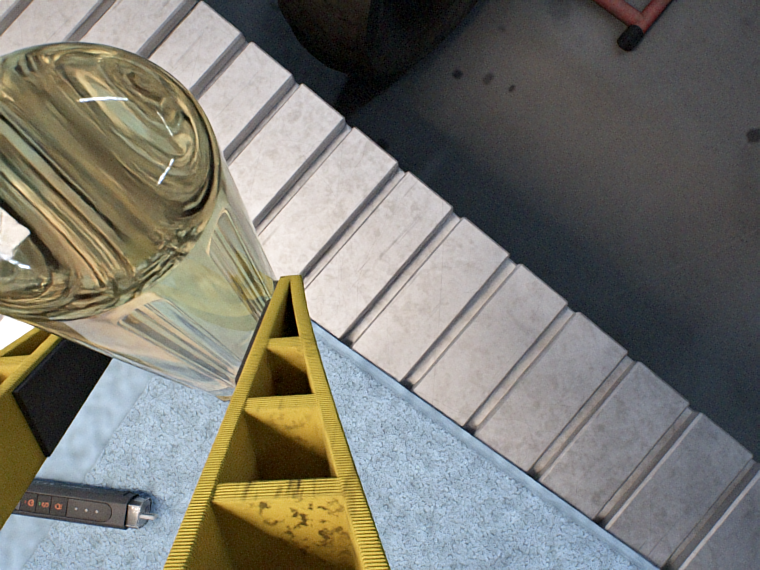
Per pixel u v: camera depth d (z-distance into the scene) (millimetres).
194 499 60
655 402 372
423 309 387
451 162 1162
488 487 369
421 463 373
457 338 385
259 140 406
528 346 381
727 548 361
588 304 1117
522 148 1156
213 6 1227
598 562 361
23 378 86
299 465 78
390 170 399
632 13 1137
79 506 363
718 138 1135
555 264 1129
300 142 404
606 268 1122
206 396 386
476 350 383
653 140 1142
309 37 835
